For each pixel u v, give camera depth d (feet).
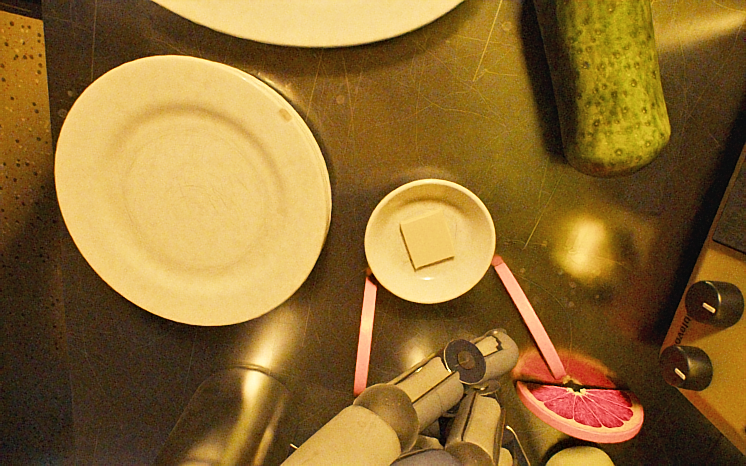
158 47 0.876
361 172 0.944
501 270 0.971
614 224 0.958
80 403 1.192
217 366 1.131
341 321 1.070
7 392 4.916
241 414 0.971
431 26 0.842
